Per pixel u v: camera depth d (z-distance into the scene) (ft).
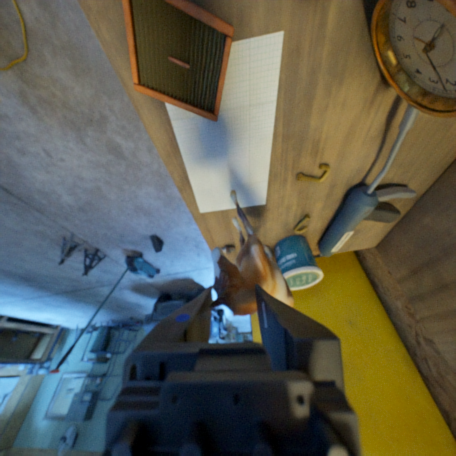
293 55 0.597
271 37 0.561
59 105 3.132
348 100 0.708
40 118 3.279
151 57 0.563
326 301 1.875
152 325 9.032
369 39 0.575
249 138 0.810
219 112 0.722
